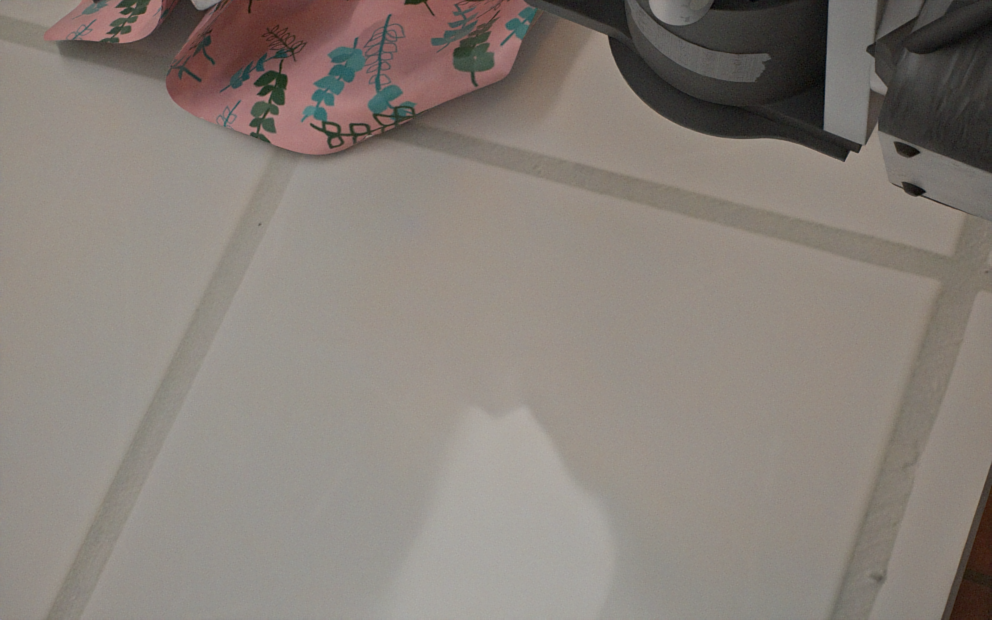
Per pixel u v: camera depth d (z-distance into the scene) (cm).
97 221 72.1
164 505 66.5
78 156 73.5
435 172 70.1
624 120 69.5
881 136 38.8
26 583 66.3
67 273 71.4
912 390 63.1
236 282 69.8
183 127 73.1
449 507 64.5
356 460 65.9
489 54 67.9
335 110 69.5
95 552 66.3
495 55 67.9
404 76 68.7
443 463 65.2
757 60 42.5
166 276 70.5
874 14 38.5
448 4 72.5
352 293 68.7
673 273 66.5
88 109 74.4
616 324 66.1
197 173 72.1
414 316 67.8
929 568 60.5
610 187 68.5
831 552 61.3
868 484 62.0
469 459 65.1
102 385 69.0
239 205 71.2
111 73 74.9
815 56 43.1
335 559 64.5
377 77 69.1
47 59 75.8
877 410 63.0
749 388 64.2
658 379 65.0
